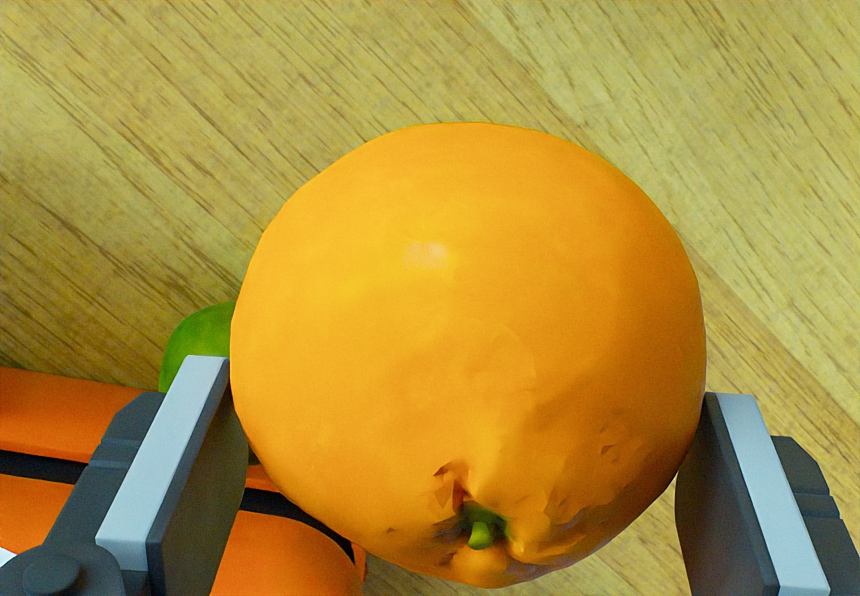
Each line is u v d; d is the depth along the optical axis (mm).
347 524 113
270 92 327
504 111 334
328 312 106
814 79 337
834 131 344
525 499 104
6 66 319
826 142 345
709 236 354
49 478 310
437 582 398
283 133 332
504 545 110
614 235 108
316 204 113
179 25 318
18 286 344
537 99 333
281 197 339
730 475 115
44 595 90
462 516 108
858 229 357
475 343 101
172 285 348
